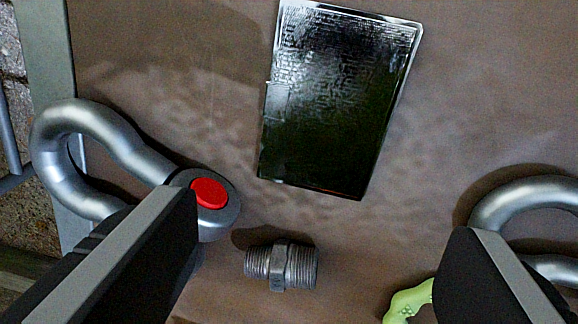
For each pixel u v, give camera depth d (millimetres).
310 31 146
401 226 196
